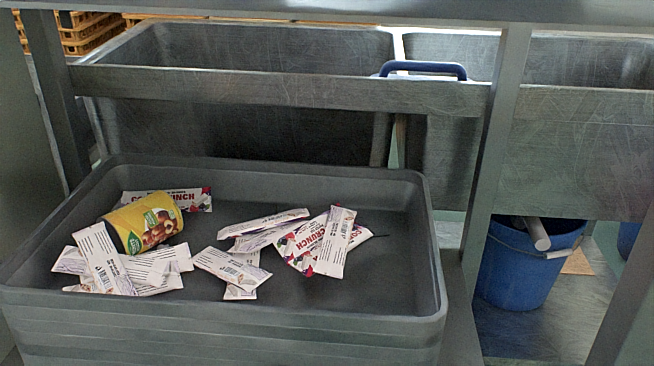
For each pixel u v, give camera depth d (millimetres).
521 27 298
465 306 949
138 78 956
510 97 876
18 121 894
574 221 1391
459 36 1455
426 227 767
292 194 905
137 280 686
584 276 1561
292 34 1490
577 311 1432
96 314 610
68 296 599
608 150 1061
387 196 893
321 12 307
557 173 1100
